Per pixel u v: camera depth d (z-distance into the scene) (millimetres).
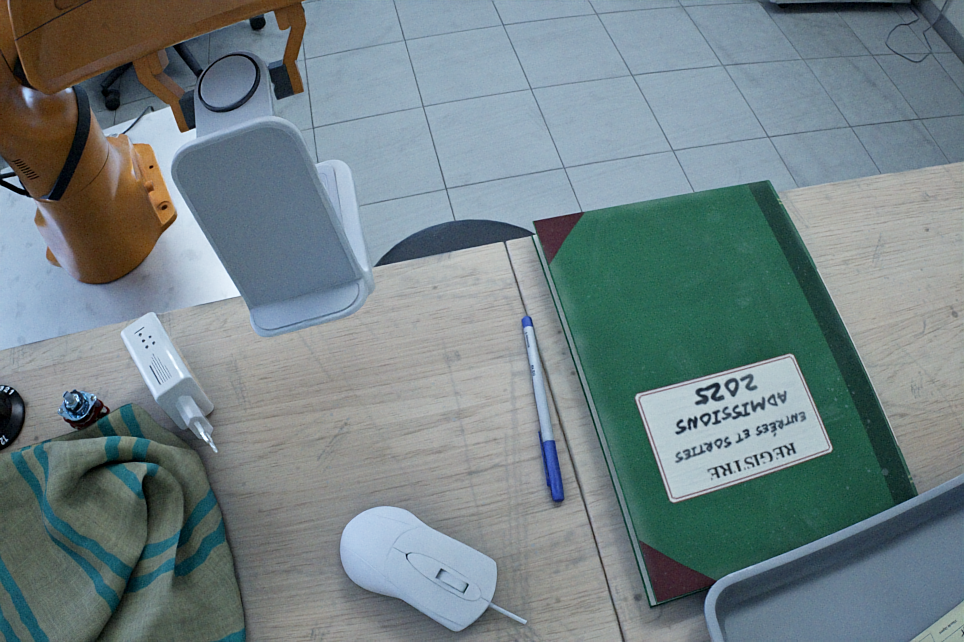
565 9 2214
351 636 458
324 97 2019
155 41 322
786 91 2027
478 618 464
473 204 1808
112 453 477
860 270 599
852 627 442
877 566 463
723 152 1894
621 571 478
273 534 494
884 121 1975
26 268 847
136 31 317
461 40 2135
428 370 559
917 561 462
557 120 1953
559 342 569
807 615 450
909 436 517
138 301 817
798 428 503
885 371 547
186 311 589
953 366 547
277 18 338
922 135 1950
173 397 496
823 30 2196
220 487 512
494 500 506
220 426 537
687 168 1864
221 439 531
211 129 337
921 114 1999
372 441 530
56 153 670
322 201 354
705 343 541
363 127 1953
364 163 1885
